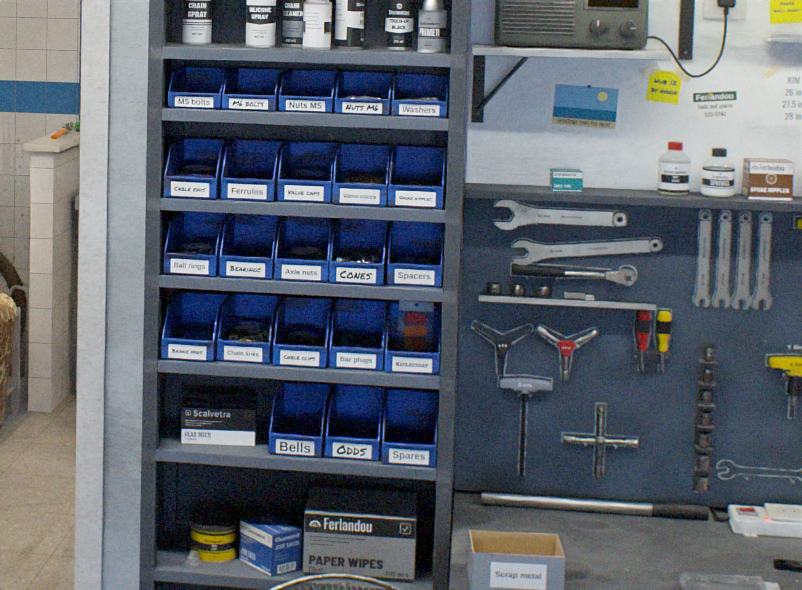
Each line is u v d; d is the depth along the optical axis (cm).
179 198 326.5
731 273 331.3
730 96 330.5
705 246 331.3
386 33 328.2
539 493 341.7
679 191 325.8
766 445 332.5
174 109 324.6
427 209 317.6
